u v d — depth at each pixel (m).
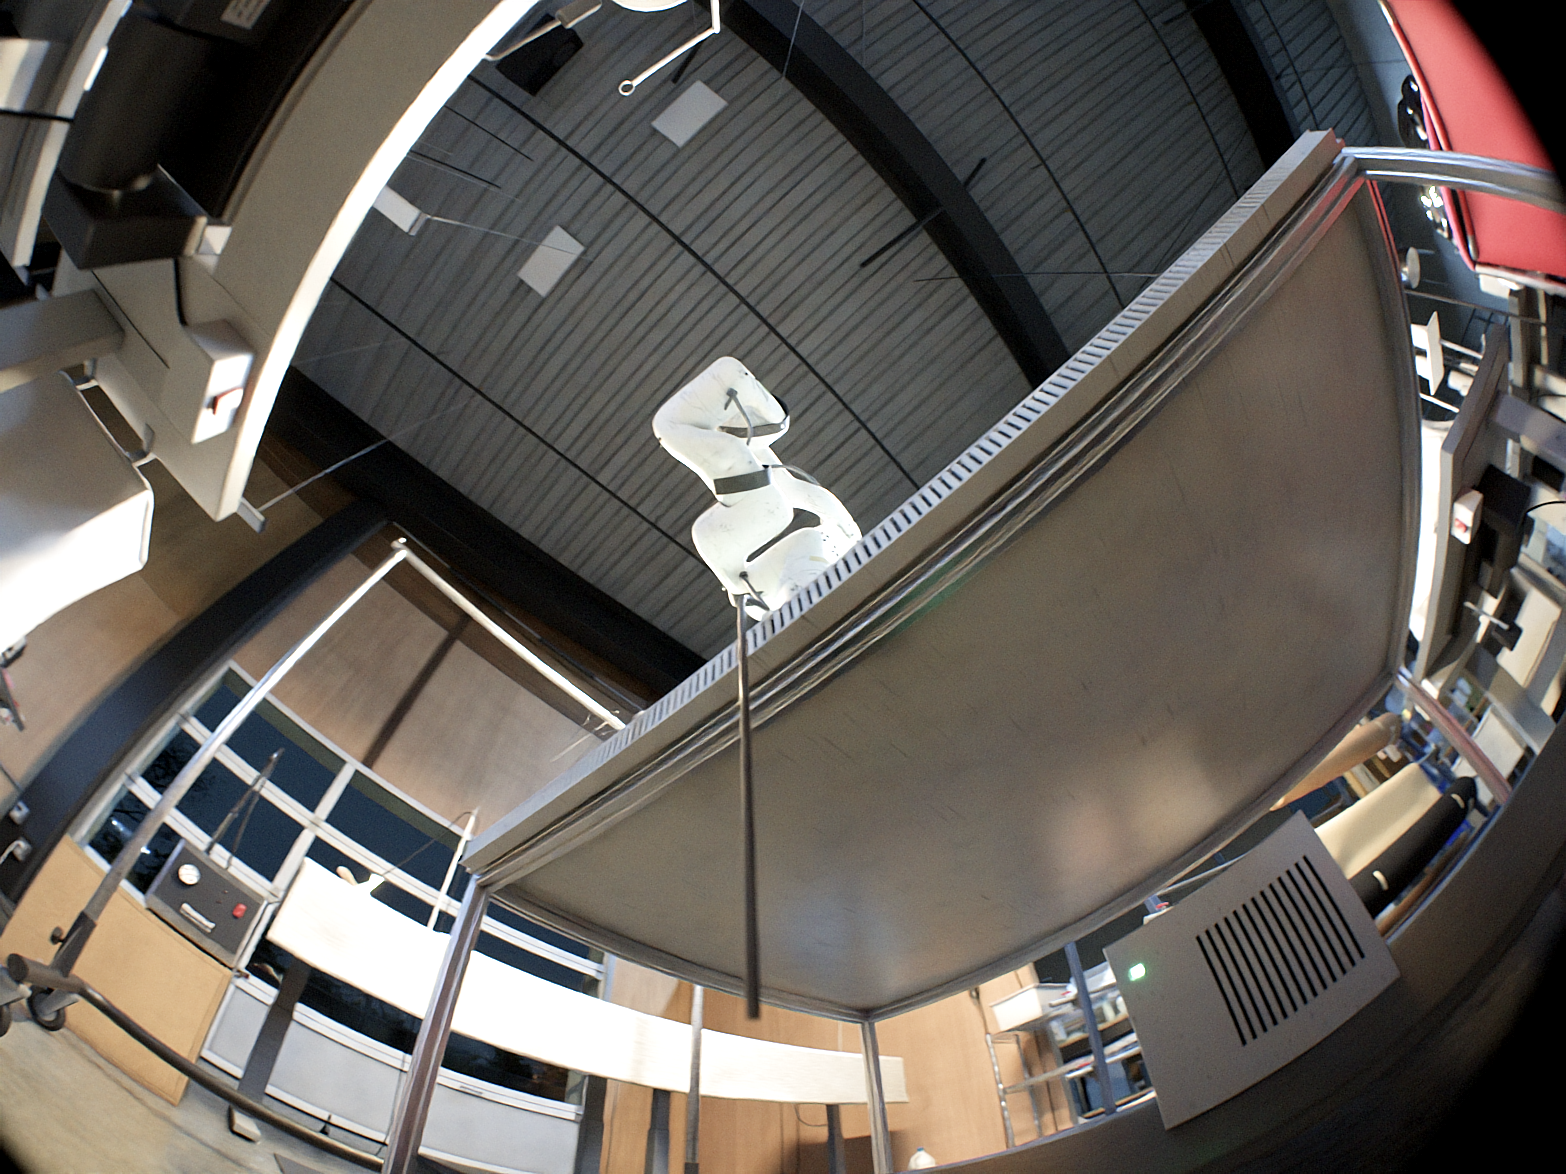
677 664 7.137
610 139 3.956
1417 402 0.319
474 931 0.703
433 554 5.290
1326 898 0.192
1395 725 1.079
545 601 5.762
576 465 5.410
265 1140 0.501
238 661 2.956
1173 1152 0.102
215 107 0.229
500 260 4.460
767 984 1.039
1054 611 0.531
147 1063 0.348
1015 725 0.613
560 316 4.844
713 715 0.594
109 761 1.627
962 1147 1.613
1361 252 0.275
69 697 1.648
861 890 0.803
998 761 0.646
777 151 4.141
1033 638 0.548
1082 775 0.672
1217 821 0.803
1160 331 0.368
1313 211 0.253
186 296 0.337
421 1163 0.345
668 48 3.472
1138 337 0.373
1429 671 0.607
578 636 6.072
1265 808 0.751
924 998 1.114
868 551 0.507
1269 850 0.265
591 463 5.781
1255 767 0.718
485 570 5.473
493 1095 2.167
